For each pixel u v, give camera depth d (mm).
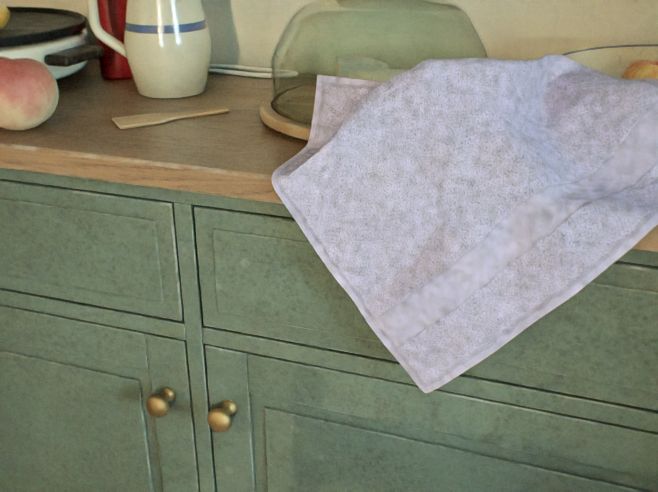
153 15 924
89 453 975
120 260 830
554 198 631
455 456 785
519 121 680
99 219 818
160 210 789
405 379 768
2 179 850
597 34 970
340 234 697
